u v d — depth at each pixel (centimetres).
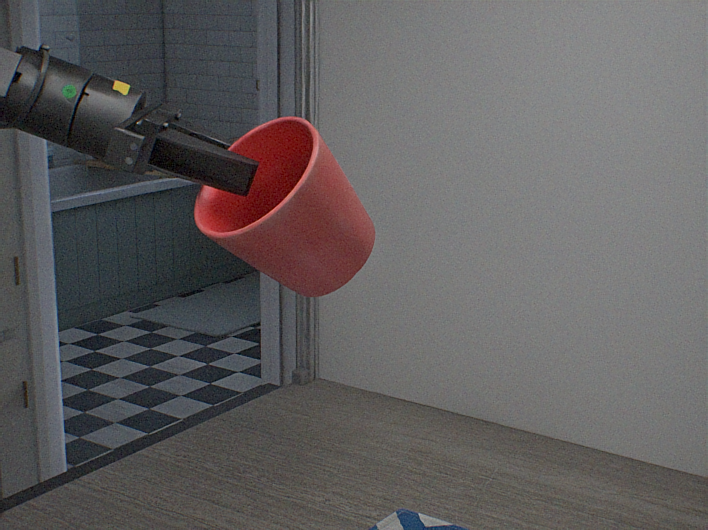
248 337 445.7
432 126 132.9
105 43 535.5
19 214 221.5
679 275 118.6
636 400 124.5
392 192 138.3
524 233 128.6
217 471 122.0
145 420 359.4
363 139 139.2
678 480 120.8
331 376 150.2
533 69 123.7
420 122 133.8
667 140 116.4
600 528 109.8
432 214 135.4
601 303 124.6
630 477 121.4
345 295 146.0
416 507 113.9
